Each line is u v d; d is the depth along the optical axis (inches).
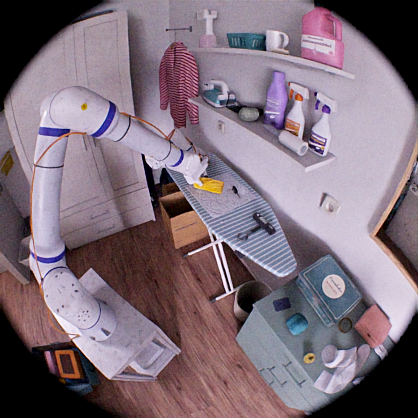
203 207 42.11
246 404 35.34
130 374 27.79
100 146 55.42
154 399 36.00
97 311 23.78
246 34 23.90
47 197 20.11
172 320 56.08
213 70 47.03
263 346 32.69
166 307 59.19
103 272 66.81
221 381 41.72
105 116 18.29
